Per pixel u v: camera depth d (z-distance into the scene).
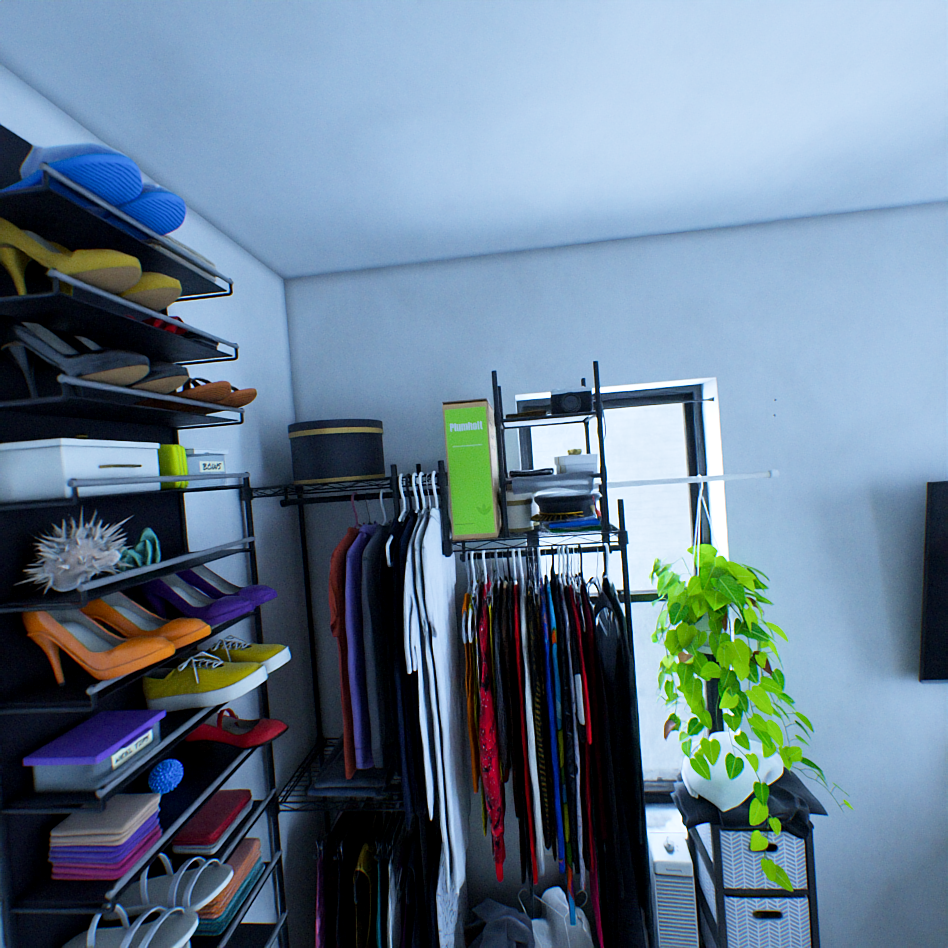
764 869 1.328
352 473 1.480
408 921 1.471
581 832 1.300
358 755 1.352
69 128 0.982
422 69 0.935
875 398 1.675
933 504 1.544
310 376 1.863
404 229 1.550
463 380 1.808
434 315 1.812
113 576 0.781
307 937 1.676
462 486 1.409
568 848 1.352
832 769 1.720
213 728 1.120
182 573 1.111
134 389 0.852
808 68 1.006
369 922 1.460
